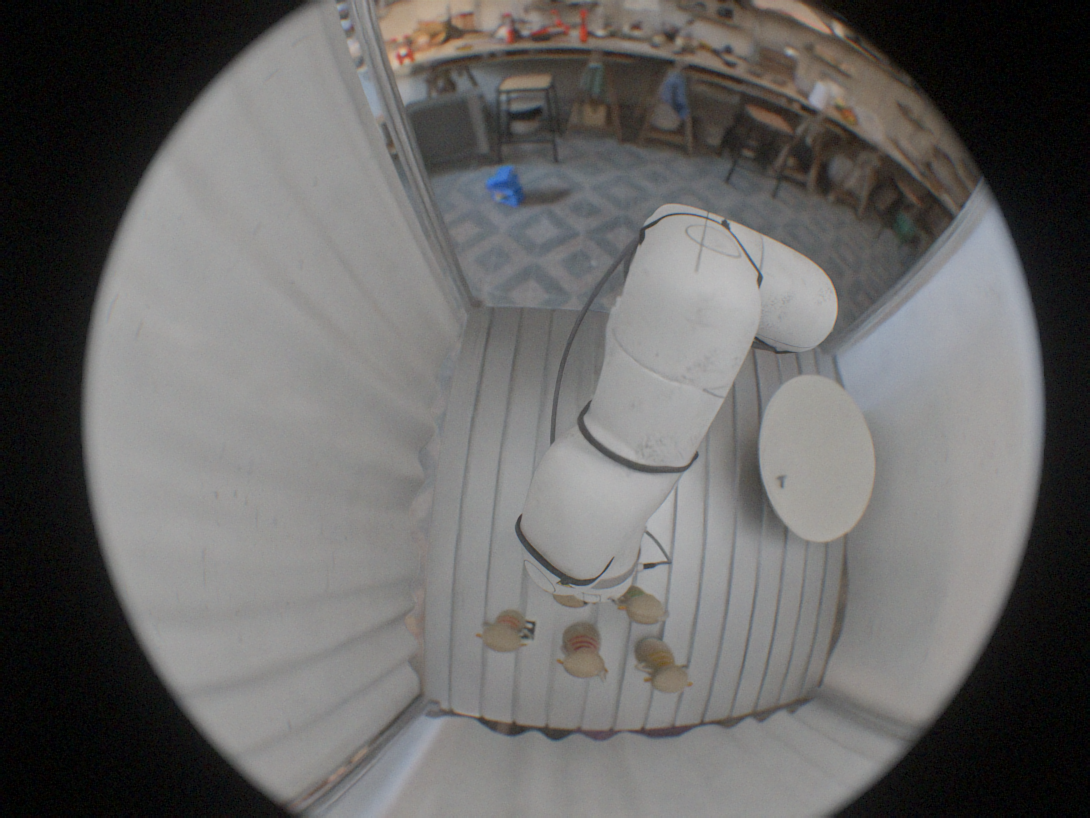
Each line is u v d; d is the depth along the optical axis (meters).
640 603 0.429
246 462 0.215
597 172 1.966
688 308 0.153
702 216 0.187
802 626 0.510
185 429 0.141
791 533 0.571
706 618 0.534
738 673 0.493
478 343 0.693
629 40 1.398
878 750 0.143
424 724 0.443
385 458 0.468
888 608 0.375
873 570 0.452
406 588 0.542
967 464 0.255
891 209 1.818
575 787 0.298
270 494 0.251
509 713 0.484
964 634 0.136
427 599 0.553
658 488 0.222
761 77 1.302
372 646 0.405
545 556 0.251
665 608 0.551
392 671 0.441
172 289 0.108
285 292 0.230
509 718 0.481
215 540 0.160
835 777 0.150
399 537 0.533
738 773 0.270
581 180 1.938
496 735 0.458
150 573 0.075
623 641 0.530
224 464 0.188
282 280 0.228
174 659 0.061
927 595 0.279
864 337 0.565
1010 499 0.126
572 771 0.345
